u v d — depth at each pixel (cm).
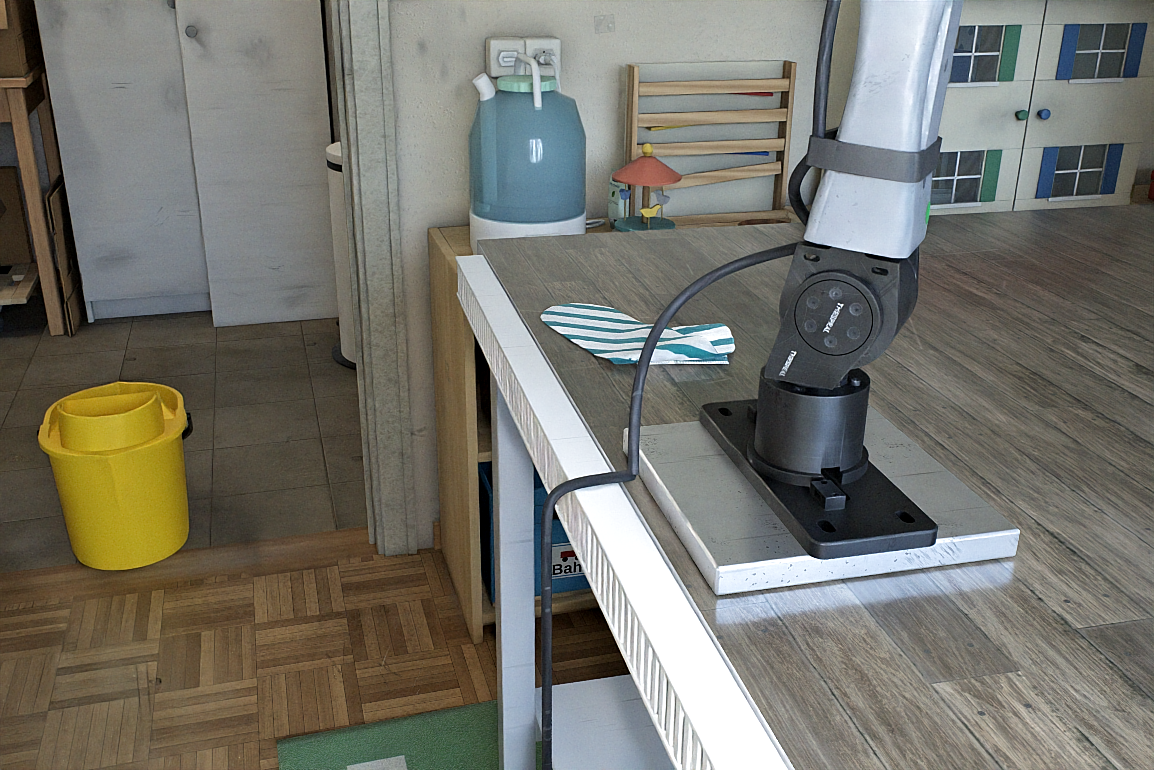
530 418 84.4
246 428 277.4
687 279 111.6
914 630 56.9
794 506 62.9
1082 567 62.6
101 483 208.0
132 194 335.0
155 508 215.0
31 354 321.9
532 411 82.8
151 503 214.0
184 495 223.7
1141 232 130.5
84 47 316.8
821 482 64.1
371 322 203.8
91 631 198.6
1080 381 88.0
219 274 339.7
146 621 201.6
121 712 178.7
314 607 206.3
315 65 328.6
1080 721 50.6
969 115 190.0
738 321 100.2
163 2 318.2
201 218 333.2
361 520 236.0
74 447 206.6
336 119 344.9
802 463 65.1
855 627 57.1
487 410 196.8
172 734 174.0
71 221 333.1
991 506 69.0
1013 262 118.5
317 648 194.8
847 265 60.1
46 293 330.9
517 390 89.0
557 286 109.0
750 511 64.4
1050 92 192.7
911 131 56.2
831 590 60.2
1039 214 138.0
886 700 51.8
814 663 54.3
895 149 56.6
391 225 197.7
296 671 188.8
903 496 64.1
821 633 56.6
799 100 212.0
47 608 205.0
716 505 65.0
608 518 67.7
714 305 104.2
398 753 169.0
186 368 313.3
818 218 59.7
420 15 187.4
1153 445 77.4
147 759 168.8
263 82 326.1
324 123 334.4
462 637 198.2
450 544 211.8
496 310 103.1
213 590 211.1
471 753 169.4
